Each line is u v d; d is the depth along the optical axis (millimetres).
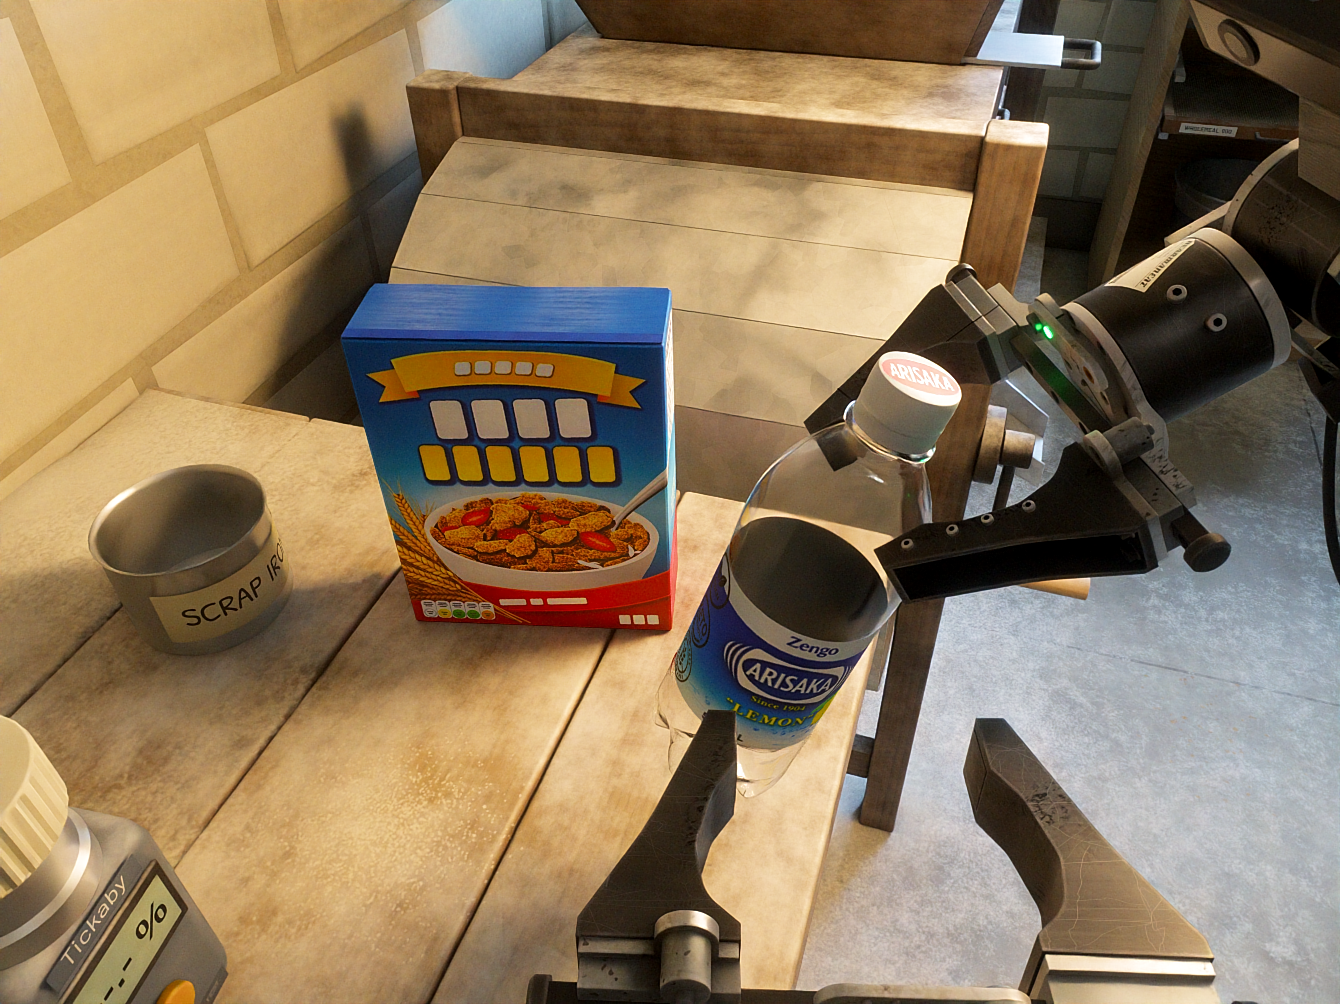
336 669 618
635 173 918
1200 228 374
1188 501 324
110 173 798
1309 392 2288
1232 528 1950
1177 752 1566
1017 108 1521
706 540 698
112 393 841
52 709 600
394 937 488
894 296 809
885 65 1060
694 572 675
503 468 555
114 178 803
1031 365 383
